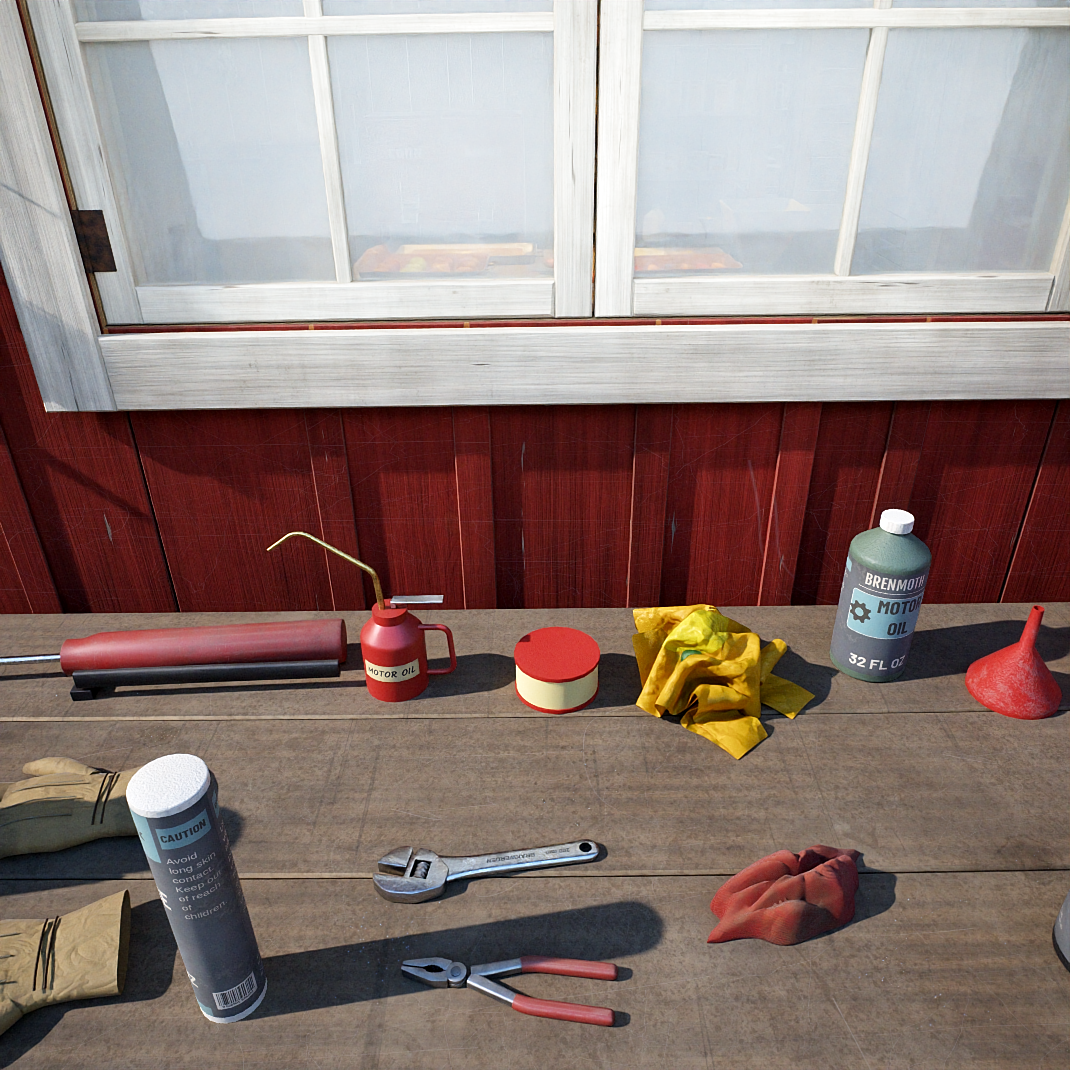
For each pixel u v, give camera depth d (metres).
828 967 0.704
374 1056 0.646
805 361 1.047
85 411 1.081
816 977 0.696
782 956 0.713
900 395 1.068
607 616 1.144
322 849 0.816
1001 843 0.810
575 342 1.035
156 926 0.745
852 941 0.724
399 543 1.203
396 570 1.225
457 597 1.247
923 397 1.069
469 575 1.221
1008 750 0.916
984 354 1.042
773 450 1.133
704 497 1.167
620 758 0.916
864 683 1.017
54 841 0.802
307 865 0.800
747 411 1.106
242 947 0.646
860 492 1.164
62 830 0.808
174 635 1.027
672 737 0.942
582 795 0.871
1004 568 1.223
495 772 0.900
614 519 1.184
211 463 1.142
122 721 0.976
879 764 0.902
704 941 0.726
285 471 1.148
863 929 0.733
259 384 1.061
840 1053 0.643
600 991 0.689
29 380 1.085
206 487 1.160
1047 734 0.936
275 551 1.209
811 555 1.212
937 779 0.882
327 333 1.032
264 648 1.025
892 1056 0.640
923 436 1.116
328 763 0.915
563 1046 0.651
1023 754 0.911
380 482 1.156
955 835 0.819
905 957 0.710
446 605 1.254
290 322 1.058
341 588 1.231
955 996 0.680
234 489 1.161
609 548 1.207
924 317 1.047
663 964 0.709
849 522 1.186
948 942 0.721
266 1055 0.647
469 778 0.893
